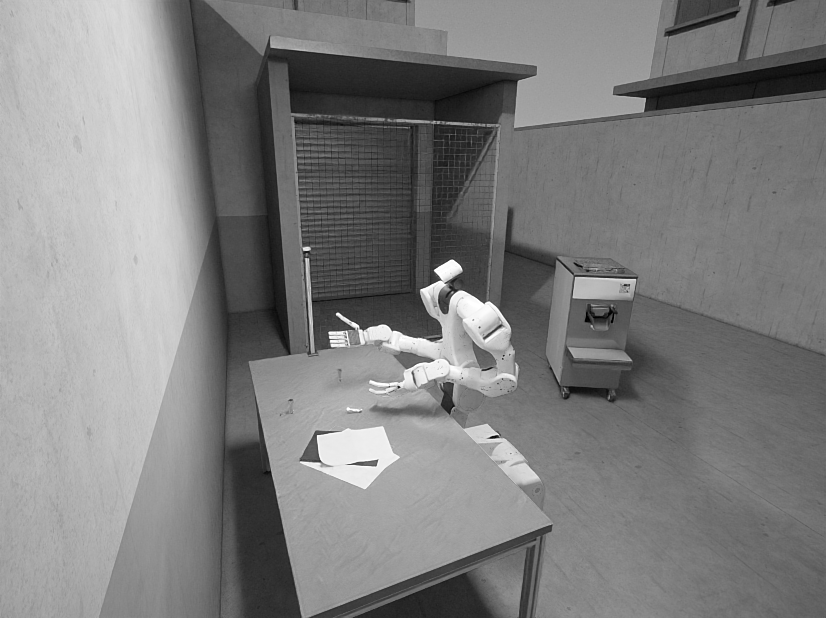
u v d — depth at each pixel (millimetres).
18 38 562
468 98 4903
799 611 1904
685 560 2143
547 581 2023
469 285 5320
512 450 2335
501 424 3247
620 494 2570
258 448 2930
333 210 5813
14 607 424
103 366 748
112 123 975
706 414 3425
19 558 441
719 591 1989
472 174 4988
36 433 501
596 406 3514
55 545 517
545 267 8349
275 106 3595
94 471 659
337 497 1488
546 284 7141
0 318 453
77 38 797
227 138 4969
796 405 3578
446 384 2107
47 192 599
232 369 4039
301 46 3278
